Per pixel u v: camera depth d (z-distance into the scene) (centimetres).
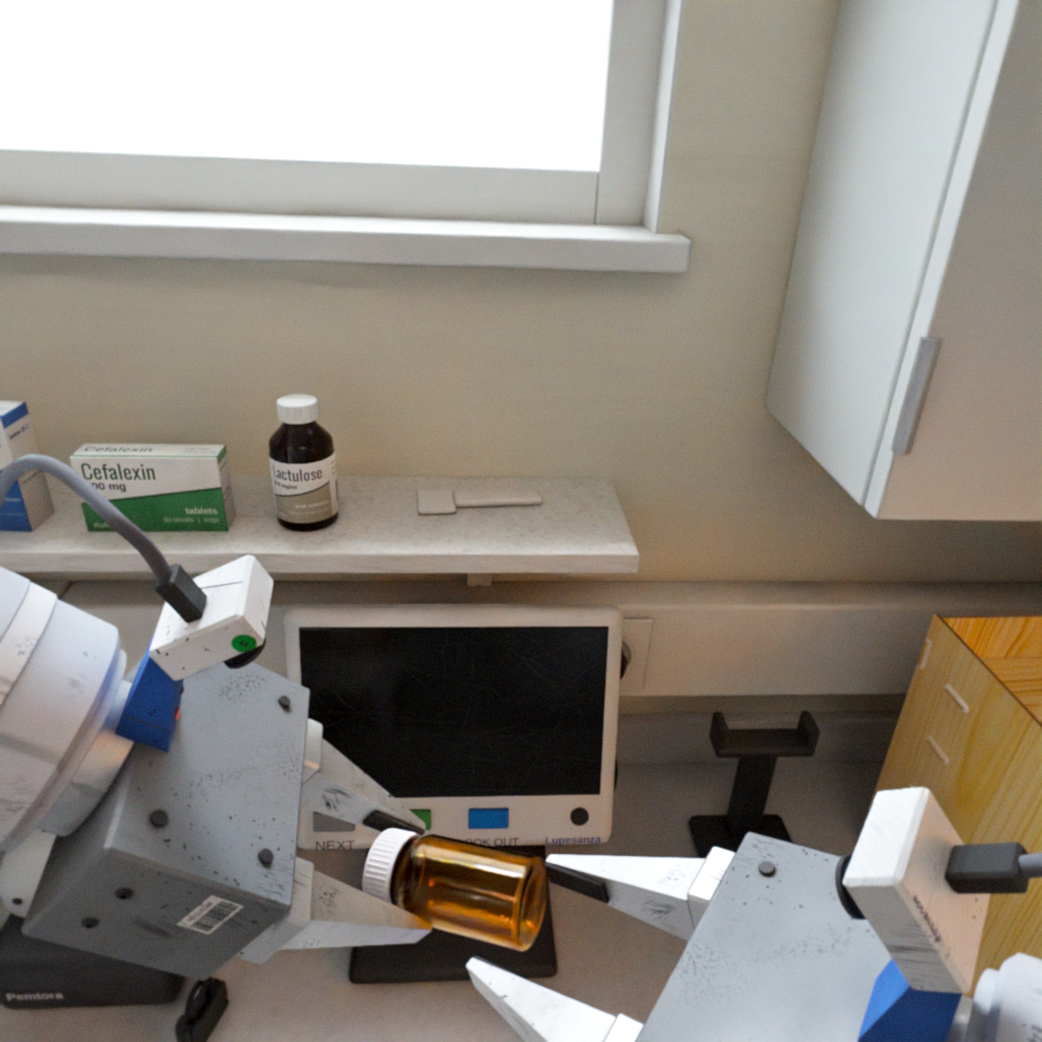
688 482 73.3
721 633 75.7
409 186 65.0
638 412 69.8
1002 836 58.0
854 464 53.5
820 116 59.1
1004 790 57.8
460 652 62.7
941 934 19.6
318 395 67.5
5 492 29.8
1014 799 56.8
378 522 63.1
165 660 26.9
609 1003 63.8
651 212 64.2
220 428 68.3
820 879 29.1
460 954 65.3
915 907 19.4
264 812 31.6
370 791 39.7
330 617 61.7
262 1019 61.6
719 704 86.1
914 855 20.1
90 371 65.4
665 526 75.4
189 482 58.7
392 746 64.3
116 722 29.5
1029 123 40.4
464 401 68.4
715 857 32.8
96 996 60.1
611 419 70.0
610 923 70.1
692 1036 25.0
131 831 27.0
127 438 68.3
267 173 63.9
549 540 61.6
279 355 65.7
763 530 76.2
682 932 32.9
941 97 43.8
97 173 63.2
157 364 65.4
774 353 68.0
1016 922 56.6
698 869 33.0
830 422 57.1
